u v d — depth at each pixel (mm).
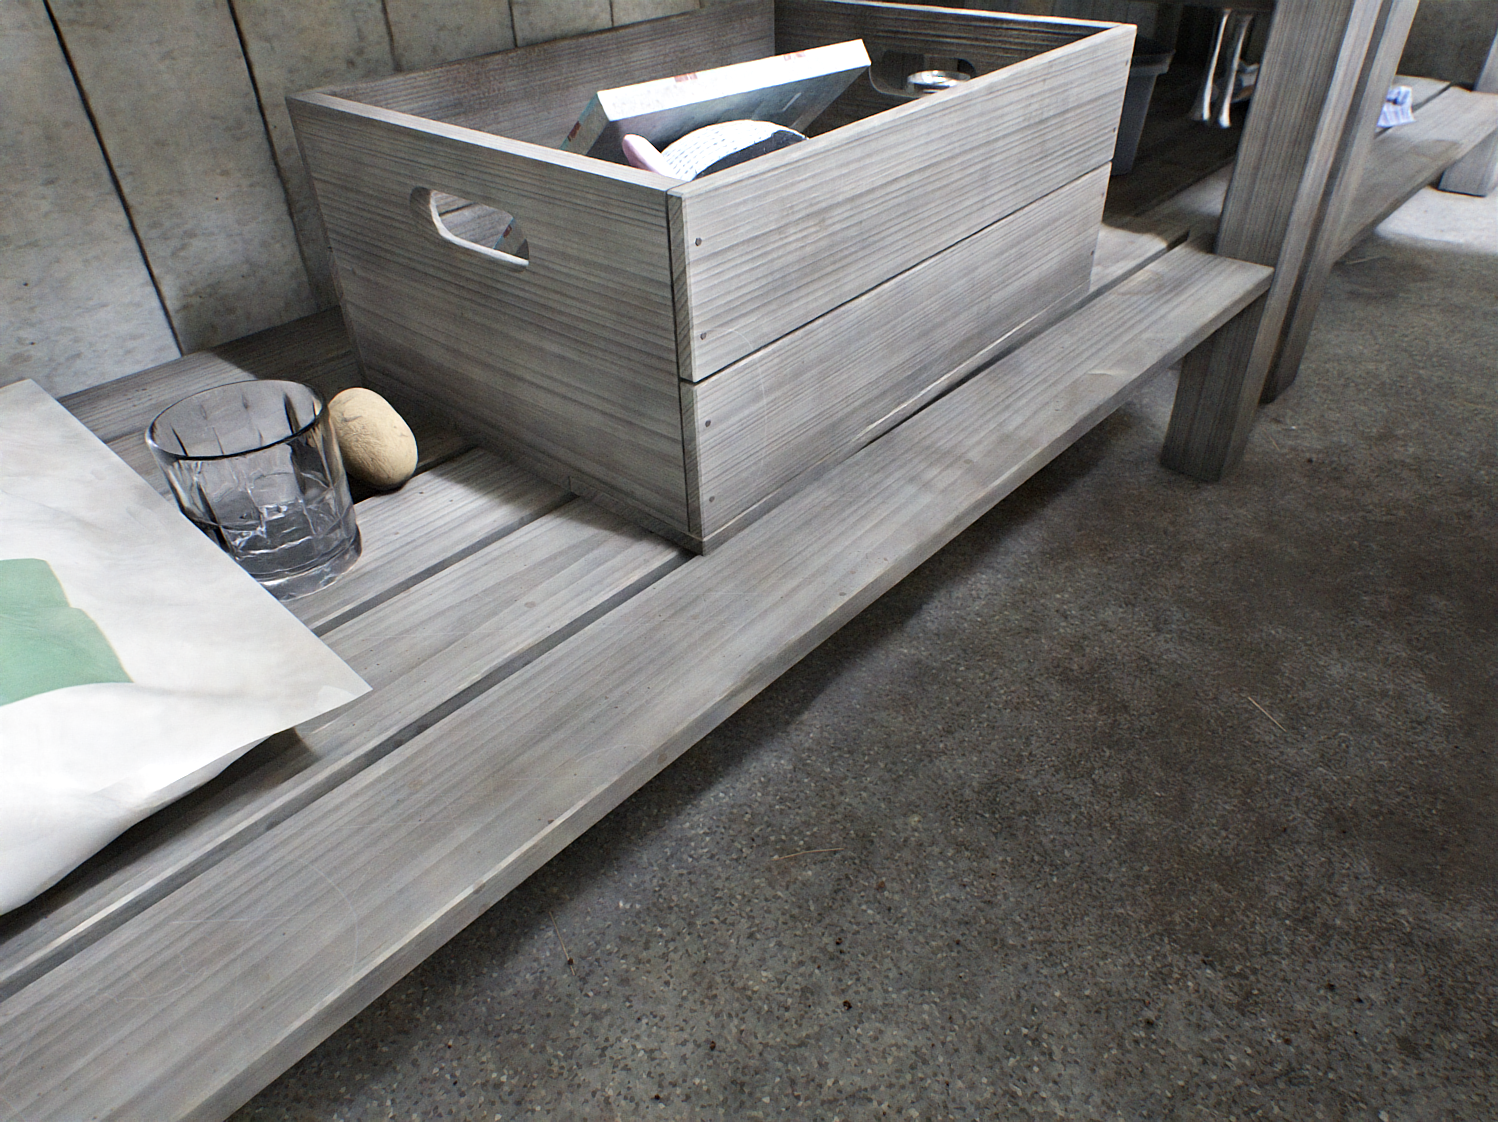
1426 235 1493
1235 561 880
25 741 343
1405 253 1439
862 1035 551
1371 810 664
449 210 707
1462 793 674
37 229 704
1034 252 722
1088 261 802
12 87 666
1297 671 769
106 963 363
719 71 590
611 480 570
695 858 646
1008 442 638
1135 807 670
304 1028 346
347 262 647
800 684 771
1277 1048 541
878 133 527
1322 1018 554
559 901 623
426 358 640
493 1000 573
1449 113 1472
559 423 577
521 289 541
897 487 599
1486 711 732
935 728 731
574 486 598
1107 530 922
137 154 730
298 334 798
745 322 500
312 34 786
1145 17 1776
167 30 716
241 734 375
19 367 727
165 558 465
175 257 774
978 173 621
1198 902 612
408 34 840
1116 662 782
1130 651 791
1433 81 1627
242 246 806
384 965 364
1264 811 665
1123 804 672
